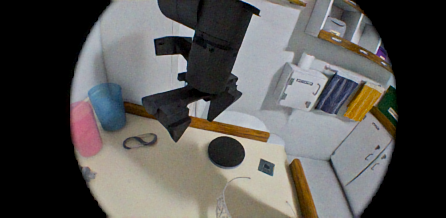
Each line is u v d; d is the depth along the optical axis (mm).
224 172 301
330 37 713
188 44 192
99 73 313
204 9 132
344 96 1025
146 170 263
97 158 250
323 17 684
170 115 142
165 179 259
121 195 214
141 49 299
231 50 154
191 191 253
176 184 257
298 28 882
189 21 150
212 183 275
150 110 135
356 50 733
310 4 794
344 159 1329
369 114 1151
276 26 887
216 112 269
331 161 1577
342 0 600
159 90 356
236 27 138
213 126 382
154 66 321
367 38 797
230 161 313
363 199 978
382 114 1002
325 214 1070
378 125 1037
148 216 202
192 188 258
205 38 143
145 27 272
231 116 1104
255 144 388
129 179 240
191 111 560
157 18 262
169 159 296
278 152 383
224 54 153
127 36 283
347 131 1343
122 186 226
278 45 953
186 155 314
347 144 1337
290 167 347
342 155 1367
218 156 317
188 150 326
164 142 328
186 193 248
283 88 976
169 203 227
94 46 272
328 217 1049
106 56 309
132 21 265
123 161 264
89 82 286
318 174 1420
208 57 152
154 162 281
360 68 986
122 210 195
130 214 195
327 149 1500
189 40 206
